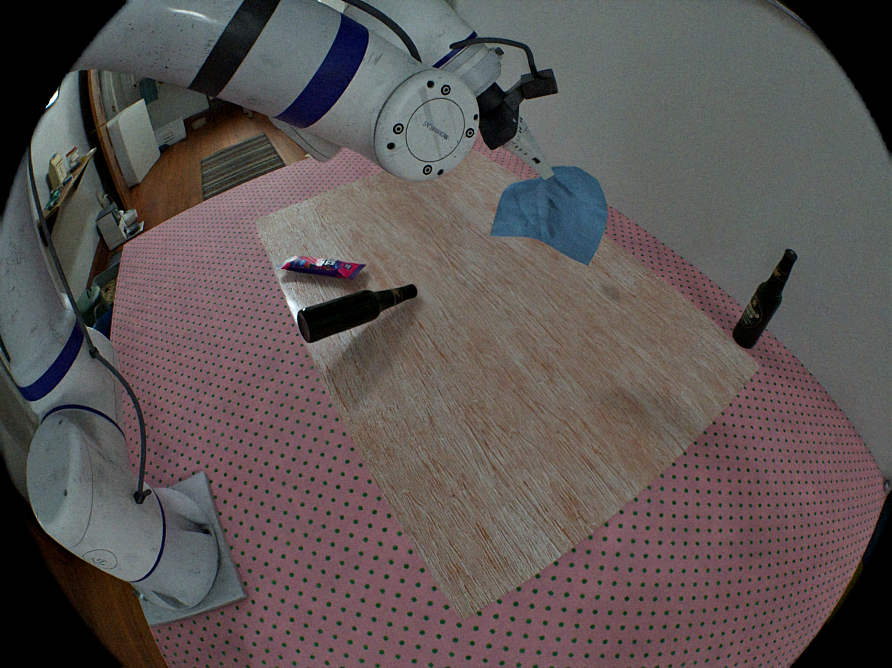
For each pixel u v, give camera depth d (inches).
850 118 12.57
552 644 15.85
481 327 29.30
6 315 7.97
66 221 66.33
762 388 24.81
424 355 27.82
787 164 20.62
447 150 12.53
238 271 34.67
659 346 27.73
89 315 61.52
